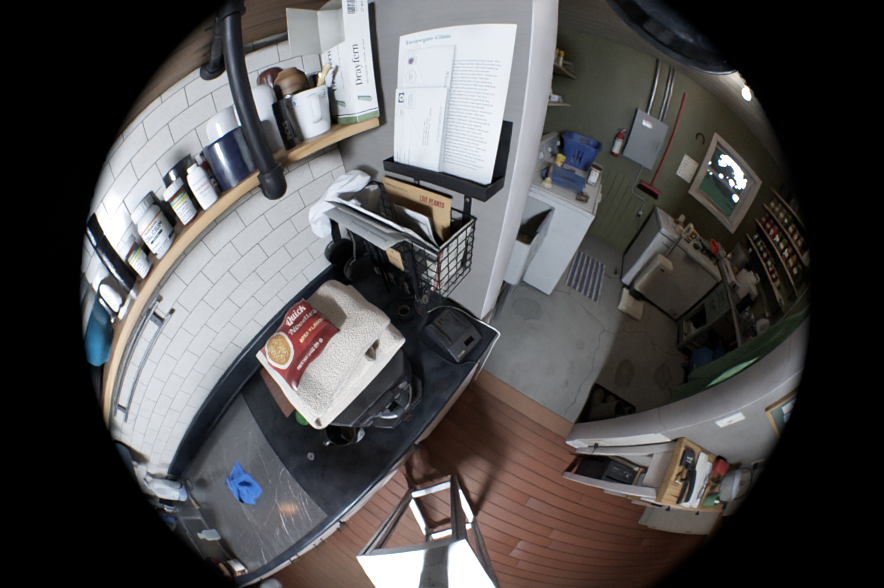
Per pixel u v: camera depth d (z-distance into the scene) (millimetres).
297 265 641
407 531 822
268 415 513
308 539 268
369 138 445
